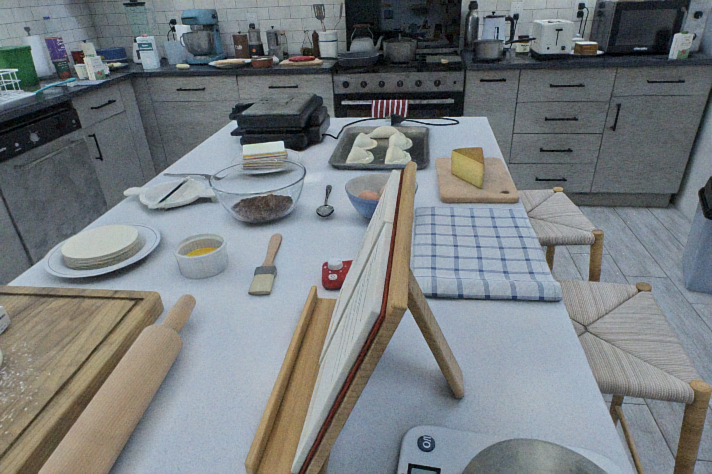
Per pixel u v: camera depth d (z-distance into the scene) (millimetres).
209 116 2992
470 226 908
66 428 520
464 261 798
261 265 809
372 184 1012
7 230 2069
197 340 657
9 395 541
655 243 2547
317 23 3186
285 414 522
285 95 1540
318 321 663
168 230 962
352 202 926
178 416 541
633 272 2313
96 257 807
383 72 2740
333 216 986
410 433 487
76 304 694
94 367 576
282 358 618
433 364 596
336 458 484
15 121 2214
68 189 2400
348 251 855
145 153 3079
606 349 946
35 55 2758
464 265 787
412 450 470
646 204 2930
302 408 528
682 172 2746
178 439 513
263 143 1279
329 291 747
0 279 2041
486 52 2638
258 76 2824
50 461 436
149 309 679
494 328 652
